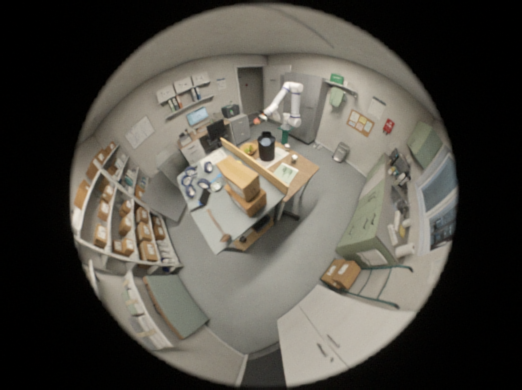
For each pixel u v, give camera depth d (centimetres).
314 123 204.5
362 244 81.9
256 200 66.7
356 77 71.8
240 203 66.1
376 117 102.2
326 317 43.1
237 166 61.2
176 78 82.9
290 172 117.2
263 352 43.0
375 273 64.6
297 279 120.7
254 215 78.2
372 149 153.6
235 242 136.5
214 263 134.7
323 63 90.9
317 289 95.3
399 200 80.5
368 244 74.0
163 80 66.2
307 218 166.0
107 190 39.0
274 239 152.6
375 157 156.9
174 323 34.6
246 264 135.2
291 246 146.0
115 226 54.4
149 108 88.0
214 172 101.3
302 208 175.0
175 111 125.6
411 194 62.3
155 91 72.0
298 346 24.9
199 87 133.8
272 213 173.1
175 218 148.1
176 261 120.1
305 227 158.9
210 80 122.5
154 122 117.6
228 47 62.3
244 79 252.8
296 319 64.7
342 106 147.4
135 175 119.3
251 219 76.8
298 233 155.0
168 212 131.9
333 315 40.1
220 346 43.6
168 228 160.3
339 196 182.8
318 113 185.4
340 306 44.2
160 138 151.5
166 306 48.7
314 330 35.9
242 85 270.3
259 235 140.7
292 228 159.5
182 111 150.4
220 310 95.0
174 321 37.4
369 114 111.2
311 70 123.1
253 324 84.0
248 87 290.0
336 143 225.3
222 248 66.6
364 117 124.6
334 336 18.8
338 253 132.7
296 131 251.8
